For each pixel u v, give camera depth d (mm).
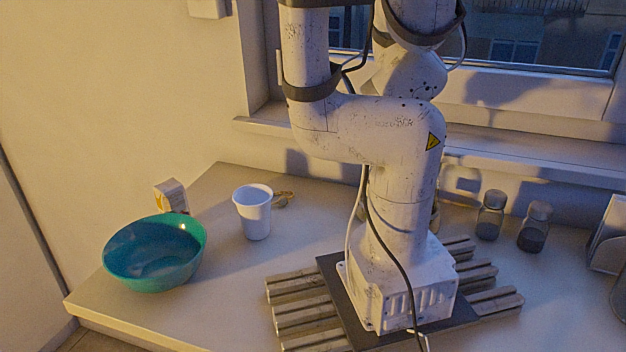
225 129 953
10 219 1349
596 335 588
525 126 820
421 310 546
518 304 608
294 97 449
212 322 620
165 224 733
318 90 447
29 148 1248
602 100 732
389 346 575
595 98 735
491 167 754
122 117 1047
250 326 613
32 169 1298
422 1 471
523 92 770
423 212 513
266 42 919
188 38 865
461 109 846
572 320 610
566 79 736
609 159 736
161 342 615
